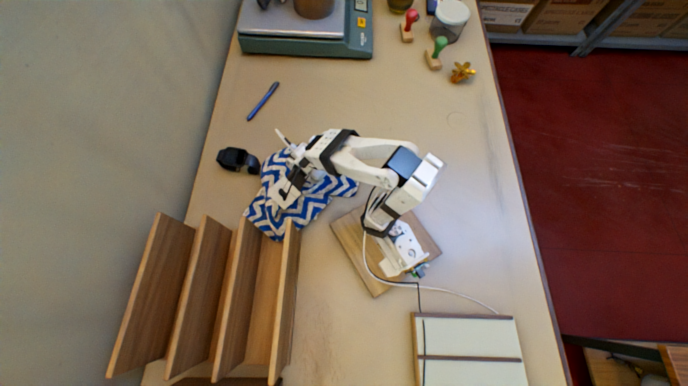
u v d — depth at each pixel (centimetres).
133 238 40.7
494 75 66.1
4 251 24.8
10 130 24.8
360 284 47.1
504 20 166.5
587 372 113.1
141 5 40.1
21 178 25.8
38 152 27.2
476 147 58.2
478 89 64.3
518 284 47.6
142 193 42.1
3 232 24.6
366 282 45.6
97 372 35.5
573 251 132.3
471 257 49.2
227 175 54.6
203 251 37.9
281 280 35.3
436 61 65.2
